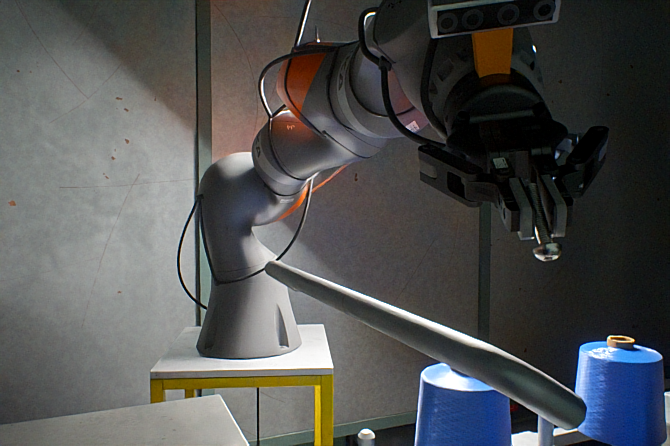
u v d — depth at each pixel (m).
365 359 1.856
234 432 0.653
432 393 0.798
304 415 1.780
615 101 2.242
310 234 1.757
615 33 2.223
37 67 1.439
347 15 1.769
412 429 2.246
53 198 1.469
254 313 1.199
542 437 0.896
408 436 2.191
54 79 1.456
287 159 1.023
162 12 1.552
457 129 0.406
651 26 2.300
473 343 0.338
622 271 2.305
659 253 2.386
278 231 1.715
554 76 2.112
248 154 1.237
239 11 1.635
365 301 0.473
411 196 1.894
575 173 0.338
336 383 1.818
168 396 1.610
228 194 1.180
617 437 0.902
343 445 2.014
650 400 0.897
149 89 1.549
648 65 2.304
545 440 0.892
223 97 1.629
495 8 0.389
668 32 2.341
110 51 1.505
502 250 2.056
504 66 0.414
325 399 1.131
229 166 1.195
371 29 0.565
